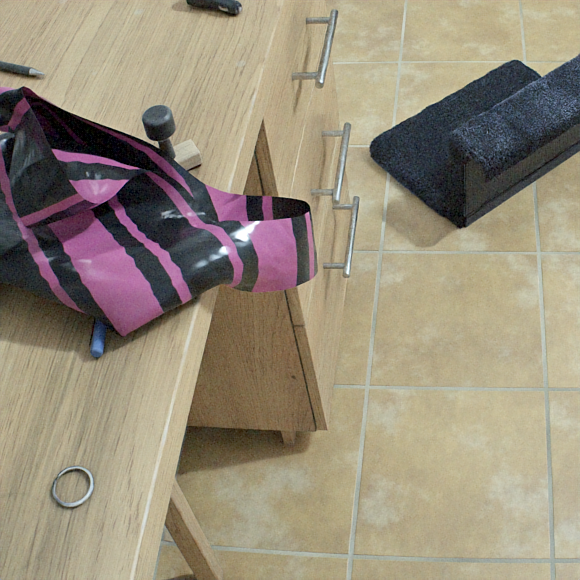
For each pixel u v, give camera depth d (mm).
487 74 2062
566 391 1514
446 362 1573
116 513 572
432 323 1635
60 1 1045
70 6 1034
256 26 963
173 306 671
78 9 1026
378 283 1710
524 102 1708
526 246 1750
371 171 1927
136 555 550
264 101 914
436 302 1668
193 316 687
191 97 882
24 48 978
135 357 662
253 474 1440
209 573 1260
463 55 2201
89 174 701
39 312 698
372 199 1867
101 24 996
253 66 911
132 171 715
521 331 1609
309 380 1330
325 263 1381
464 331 1617
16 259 668
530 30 2263
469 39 2248
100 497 580
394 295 1686
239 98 874
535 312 1636
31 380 651
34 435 617
